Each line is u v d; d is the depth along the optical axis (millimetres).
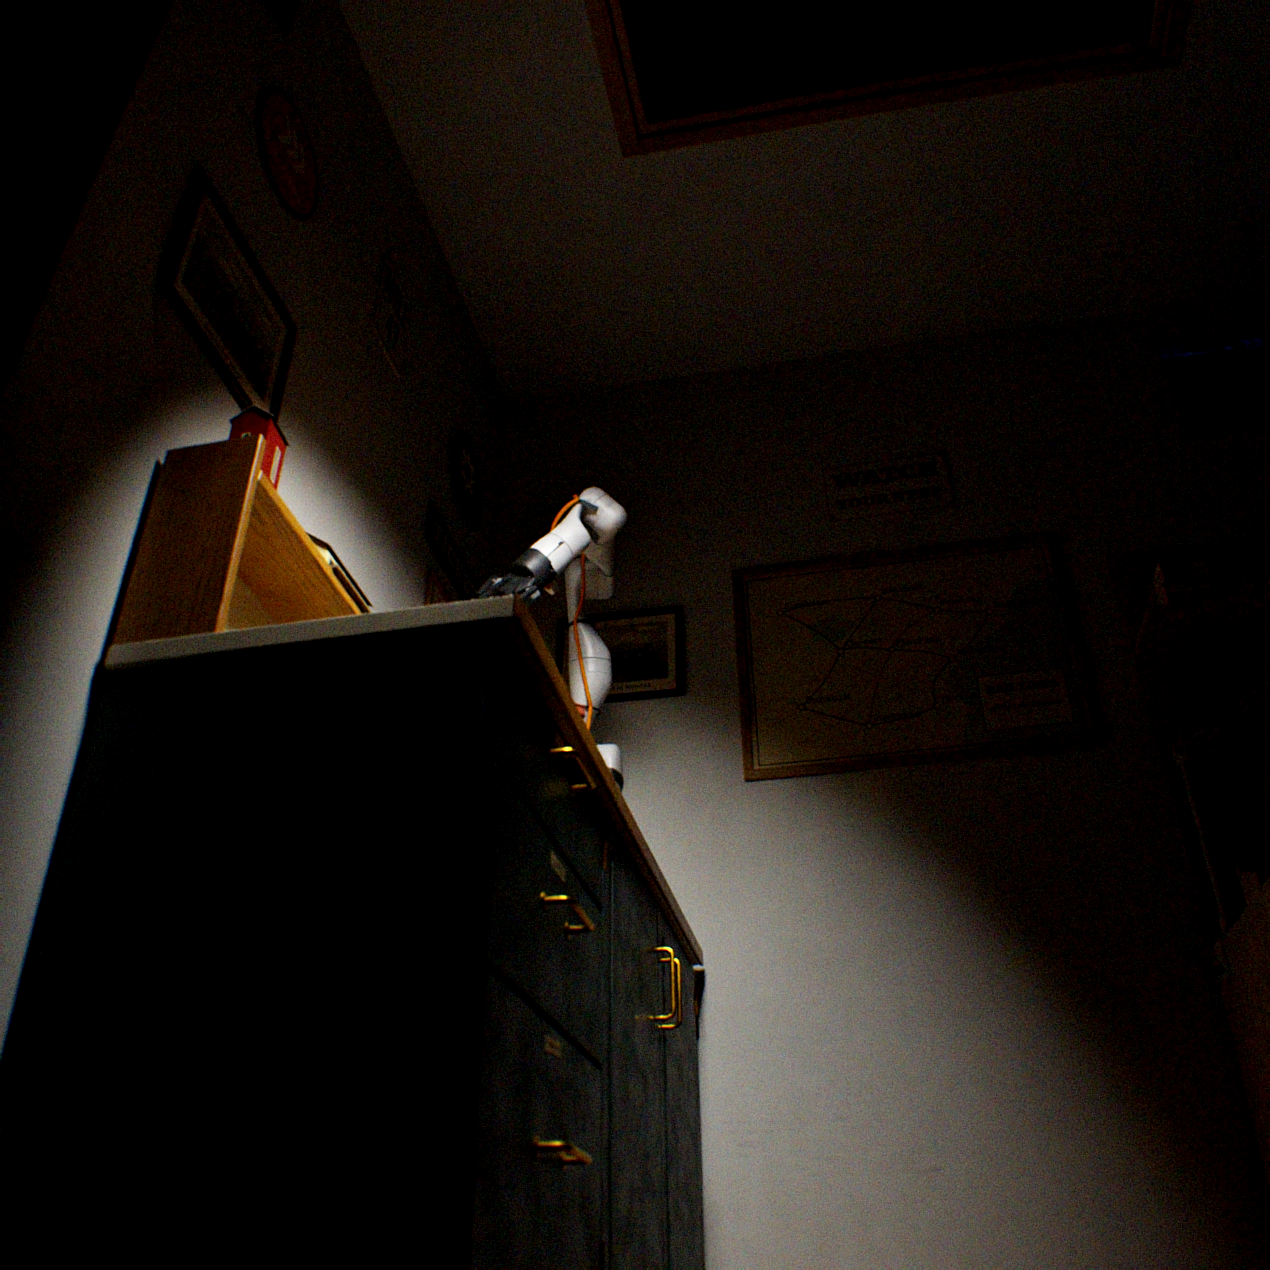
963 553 2941
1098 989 2325
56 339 1392
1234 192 2908
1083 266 3123
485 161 2845
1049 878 2467
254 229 1981
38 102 1571
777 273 3152
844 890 2548
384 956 1141
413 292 2802
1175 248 3065
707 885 2620
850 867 2573
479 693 1284
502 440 3478
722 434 3328
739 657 2904
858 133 2781
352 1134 1052
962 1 2490
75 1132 1106
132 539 1528
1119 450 3016
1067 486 2990
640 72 2641
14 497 1299
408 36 2561
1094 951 2366
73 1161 1090
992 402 3188
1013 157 2834
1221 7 2487
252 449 1568
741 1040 2421
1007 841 2529
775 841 2642
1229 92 2666
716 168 2868
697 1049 2430
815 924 2521
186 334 1721
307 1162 1047
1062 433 3083
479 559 3107
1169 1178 2115
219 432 1792
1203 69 2618
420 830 1208
